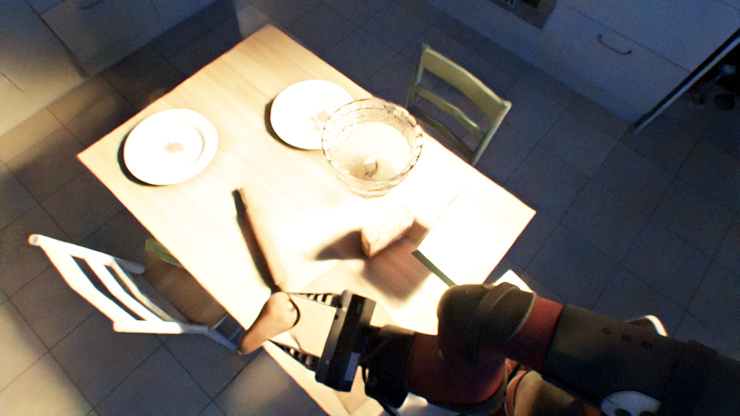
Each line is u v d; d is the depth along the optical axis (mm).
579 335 343
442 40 2342
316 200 1045
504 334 372
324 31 2347
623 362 319
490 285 426
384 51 2292
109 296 1663
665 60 1732
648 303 1713
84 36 1933
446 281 857
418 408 881
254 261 971
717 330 1673
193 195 1042
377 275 964
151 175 1043
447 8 2414
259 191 1052
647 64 1794
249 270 961
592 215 1884
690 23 1575
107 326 1612
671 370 304
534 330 362
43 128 2006
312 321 910
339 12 2418
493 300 393
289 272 962
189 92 1185
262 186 1058
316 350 884
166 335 1604
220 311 1206
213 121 1143
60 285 1677
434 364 477
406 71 2232
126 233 1782
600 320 352
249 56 1251
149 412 1487
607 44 1853
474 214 900
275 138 1124
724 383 289
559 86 2217
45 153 1945
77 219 1804
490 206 1052
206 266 962
